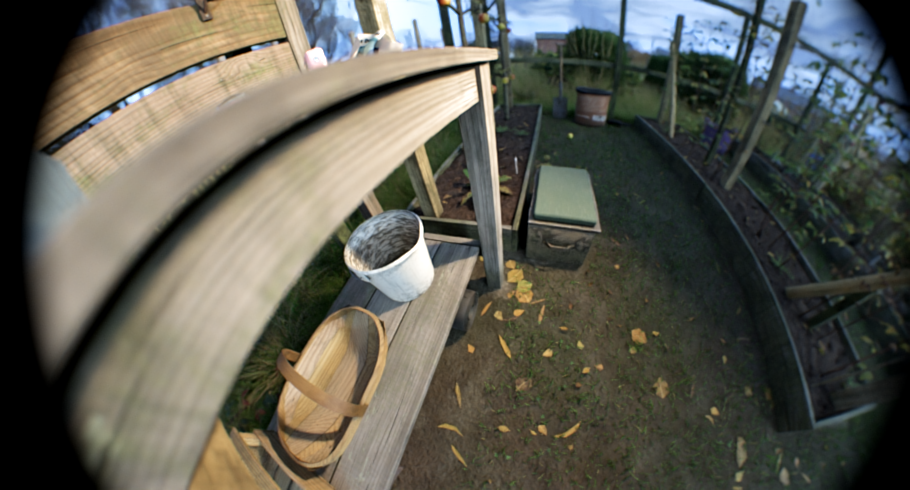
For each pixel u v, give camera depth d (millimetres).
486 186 492
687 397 420
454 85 244
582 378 575
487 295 848
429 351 466
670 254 827
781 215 785
